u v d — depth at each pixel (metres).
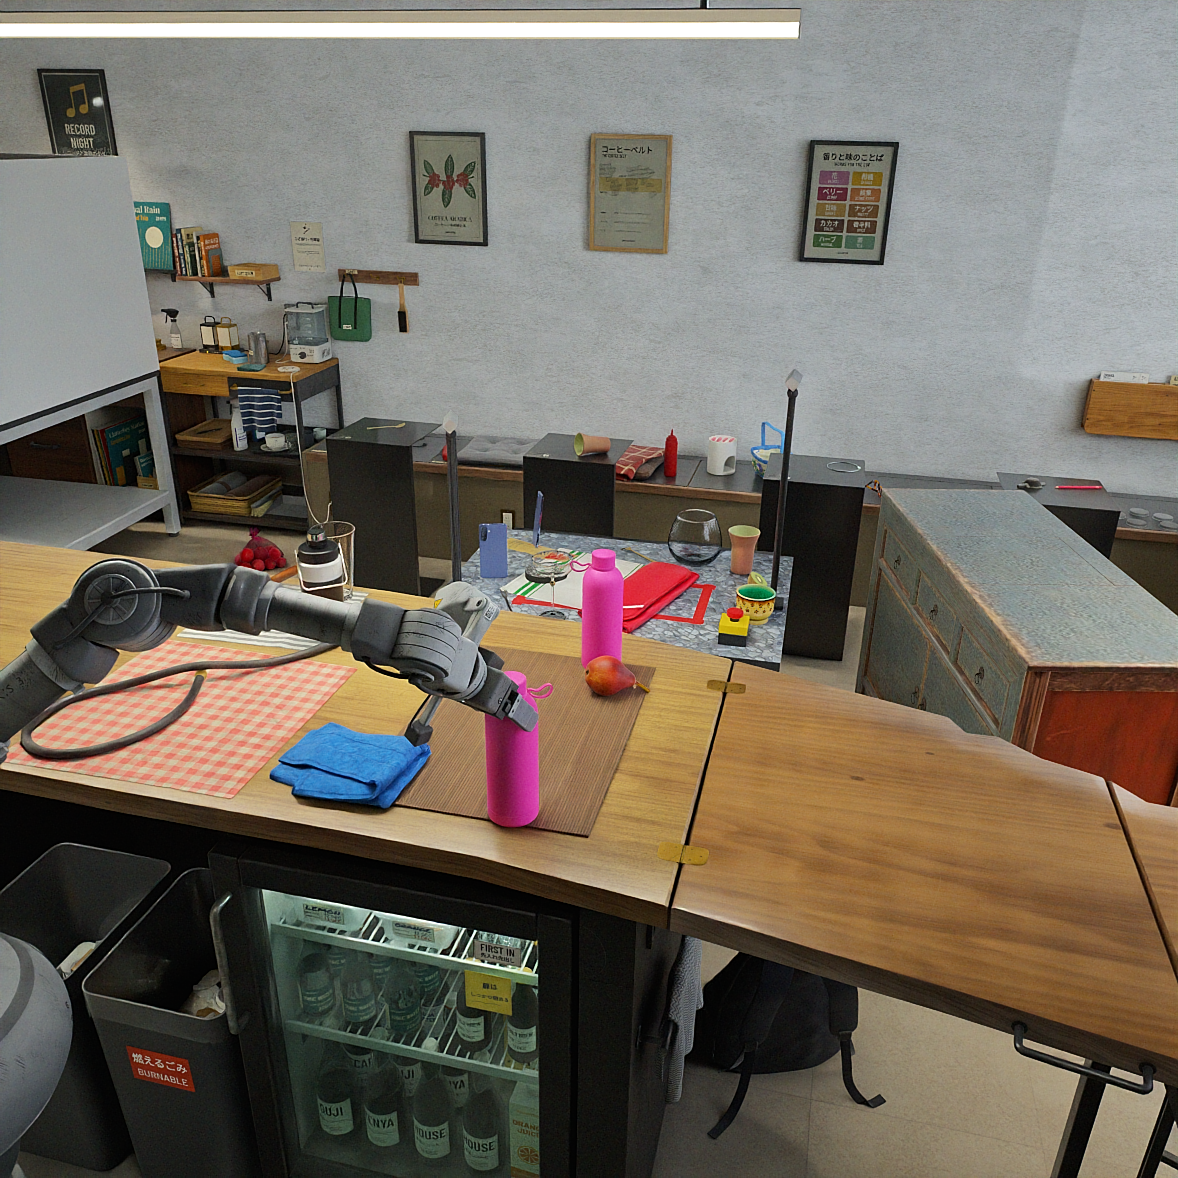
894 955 1.216
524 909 1.394
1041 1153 2.031
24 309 3.830
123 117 4.762
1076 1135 1.655
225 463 5.383
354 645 1.137
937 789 1.527
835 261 4.263
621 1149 1.540
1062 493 3.599
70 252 4.035
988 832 1.435
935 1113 2.110
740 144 4.189
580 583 2.795
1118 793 1.526
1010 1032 1.163
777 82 4.068
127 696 1.726
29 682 1.107
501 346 4.772
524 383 4.818
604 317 4.604
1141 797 2.277
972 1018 1.177
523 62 4.260
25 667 1.109
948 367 4.343
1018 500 3.057
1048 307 4.161
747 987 2.060
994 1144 2.048
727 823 1.442
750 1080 2.175
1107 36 3.755
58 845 2.065
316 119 4.556
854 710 1.731
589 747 1.606
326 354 4.887
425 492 4.639
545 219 4.494
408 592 4.250
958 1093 2.155
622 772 1.552
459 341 4.811
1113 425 4.219
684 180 4.295
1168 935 1.257
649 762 1.578
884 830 1.434
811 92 4.054
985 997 1.160
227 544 4.876
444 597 1.281
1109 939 1.247
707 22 1.251
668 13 1.257
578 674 1.820
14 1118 1.130
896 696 3.006
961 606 2.484
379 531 4.168
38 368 3.930
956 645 2.519
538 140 4.369
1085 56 3.795
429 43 4.317
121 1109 1.956
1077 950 1.229
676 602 2.696
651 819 1.447
